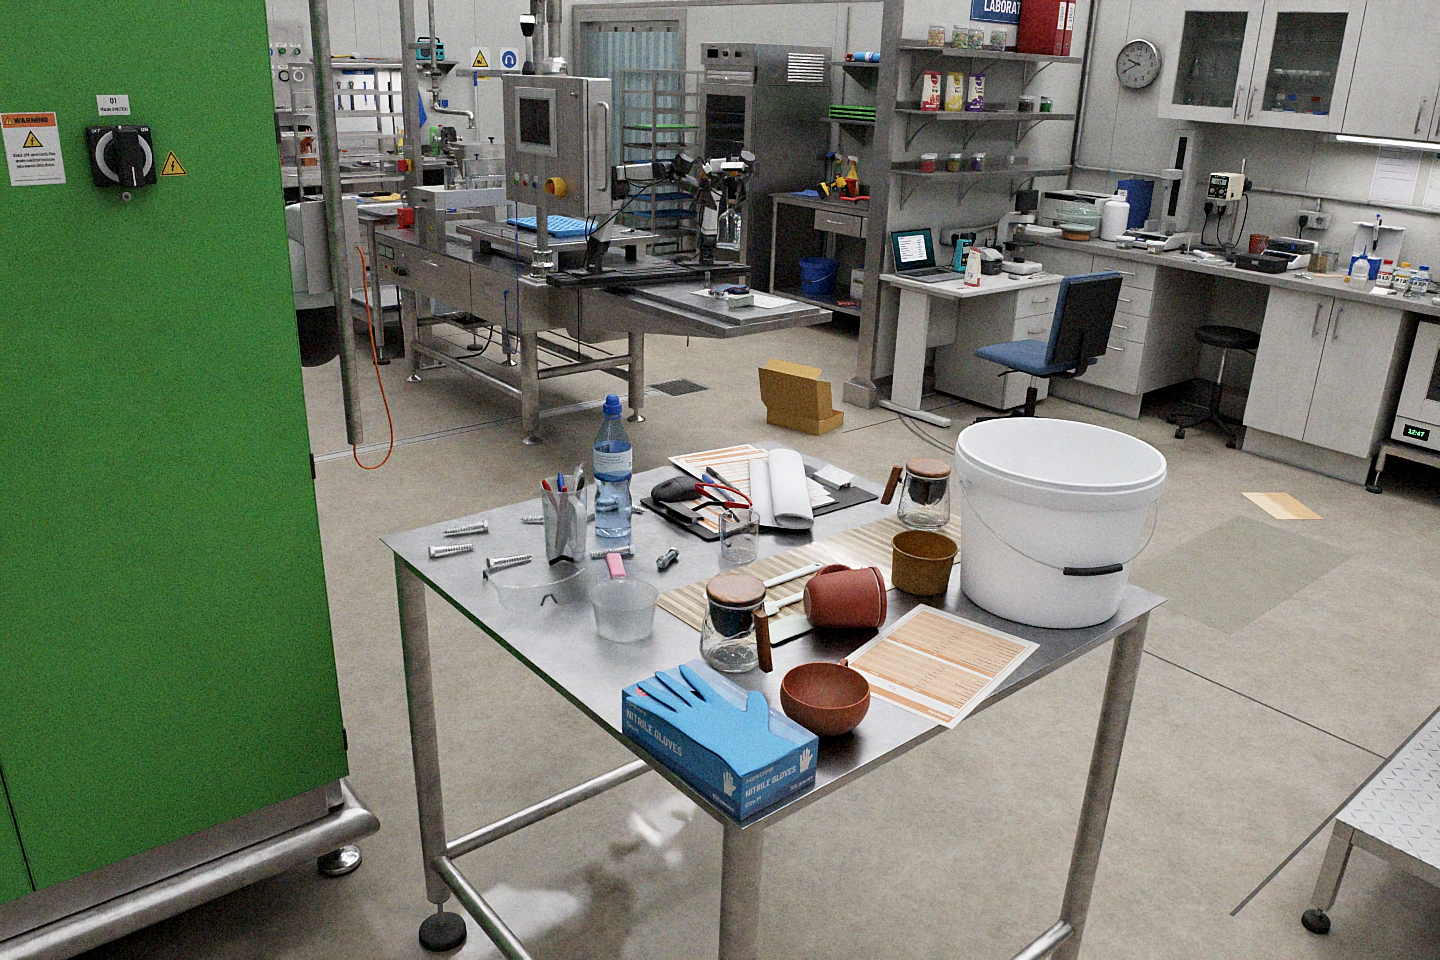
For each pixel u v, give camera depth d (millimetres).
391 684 3202
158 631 1899
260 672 2051
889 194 5606
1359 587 4035
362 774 2794
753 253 7855
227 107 1717
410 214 6075
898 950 2294
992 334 5866
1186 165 5761
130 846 1980
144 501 1818
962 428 5685
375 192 7382
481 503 4520
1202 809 2768
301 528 2019
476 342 7036
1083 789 2837
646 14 9366
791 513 2027
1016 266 5872
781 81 7541
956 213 6001
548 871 2486
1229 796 2821
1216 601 3891
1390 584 4067
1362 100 4978
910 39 5360
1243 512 4711
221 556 1934
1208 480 5076
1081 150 6511
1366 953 2302
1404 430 4897
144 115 1643
